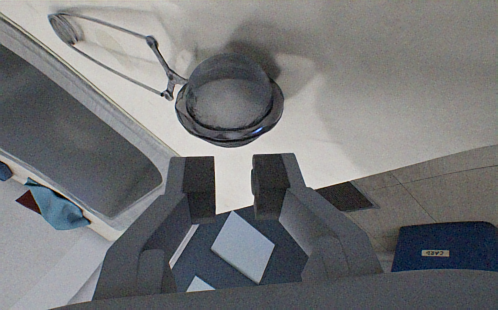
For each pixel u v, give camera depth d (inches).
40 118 25.47
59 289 33.95
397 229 65.08
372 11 3.84
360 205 64.43
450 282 2.12
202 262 53.60
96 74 8.29
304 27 4.44
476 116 4.25
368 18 3.92
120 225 24.43
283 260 64.53
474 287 2.11
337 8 4.01
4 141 23.75
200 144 8.53
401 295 2.00
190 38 5.66
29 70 25.47
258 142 7.15
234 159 8.28
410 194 55.03
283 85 5.46
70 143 26.21
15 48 9.15
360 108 5.06
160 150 9.74
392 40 3.99
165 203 2.88
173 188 3.04
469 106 4.18
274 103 4.78
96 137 27.62
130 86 7.93
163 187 12.52
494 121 4.21
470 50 3.69
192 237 54.11
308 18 4.31
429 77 4.12
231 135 4.29
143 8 5.64
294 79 5.24
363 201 62.92
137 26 6.08
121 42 6.71
